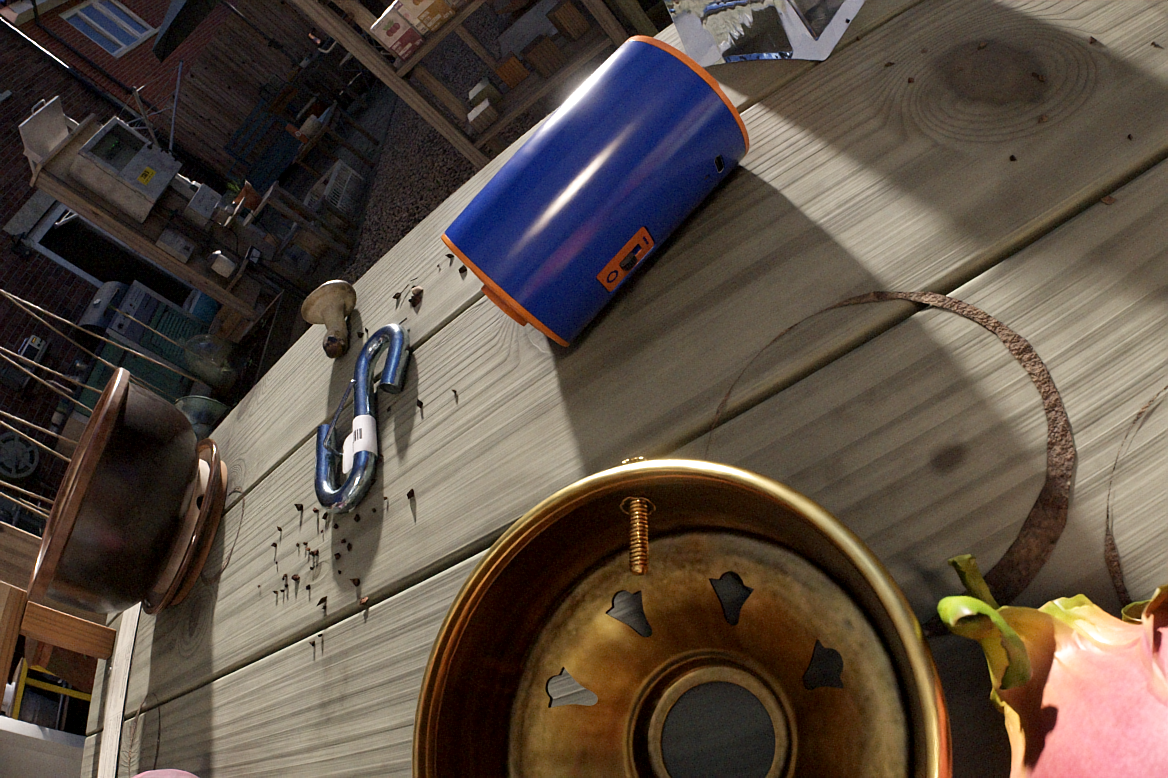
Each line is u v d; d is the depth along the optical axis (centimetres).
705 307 18.4
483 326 26.0
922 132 16.0
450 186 251.0
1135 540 8.5
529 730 12.8
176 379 429.8
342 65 479.7
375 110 476.3
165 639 36.5
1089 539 9.1
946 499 11.4
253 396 44.7
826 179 17.6
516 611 13.6
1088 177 11.8
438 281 31.2
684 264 19.9
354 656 21.3
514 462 20.6
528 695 13.3
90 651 44.7
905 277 14.4
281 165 623.8
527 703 13.2
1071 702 5.4
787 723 10.9
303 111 476.7
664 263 20.5
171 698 32.3
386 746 18.0
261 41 546.0
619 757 12.5
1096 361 10.3
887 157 16.4
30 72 435.6
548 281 17.6
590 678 13.2
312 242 329.5
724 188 20.4
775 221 18.2
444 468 23.0
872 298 14.7
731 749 11.8
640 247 18.9
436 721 12.1
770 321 16.6
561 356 21.7
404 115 390.0
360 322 35.9
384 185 320.9
